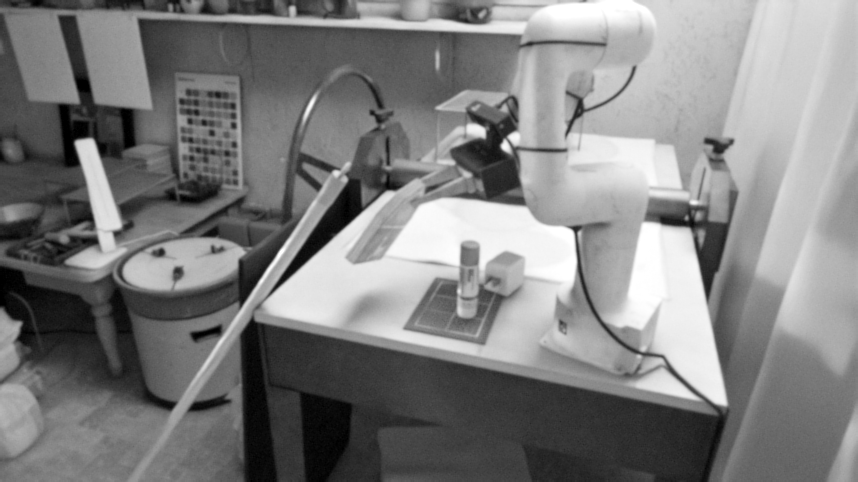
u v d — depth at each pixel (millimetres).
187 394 1105
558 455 1896
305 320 959
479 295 1029
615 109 2129
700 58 1980
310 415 1519
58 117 2988
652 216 1361
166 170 2791
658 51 2011
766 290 1134
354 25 2072
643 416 855
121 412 2062
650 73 2047
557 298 885
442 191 921
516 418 930
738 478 1070
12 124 3110
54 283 2111
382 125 1462
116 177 2415
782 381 957
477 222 1321
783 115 1210
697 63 1989
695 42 1965
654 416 849
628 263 822
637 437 873
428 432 1983
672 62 2012
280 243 1125
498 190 917
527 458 1883
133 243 2183
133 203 2545
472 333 923
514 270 1014
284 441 1122
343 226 1417
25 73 2635
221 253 2094
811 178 1029
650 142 1901
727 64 1962
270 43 2455
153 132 2835
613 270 820
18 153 3022
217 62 2571
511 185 920
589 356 857
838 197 832
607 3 741
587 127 2186
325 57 2402
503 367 869
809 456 957
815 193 1030
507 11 2112
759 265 1146
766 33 1452
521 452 1896
